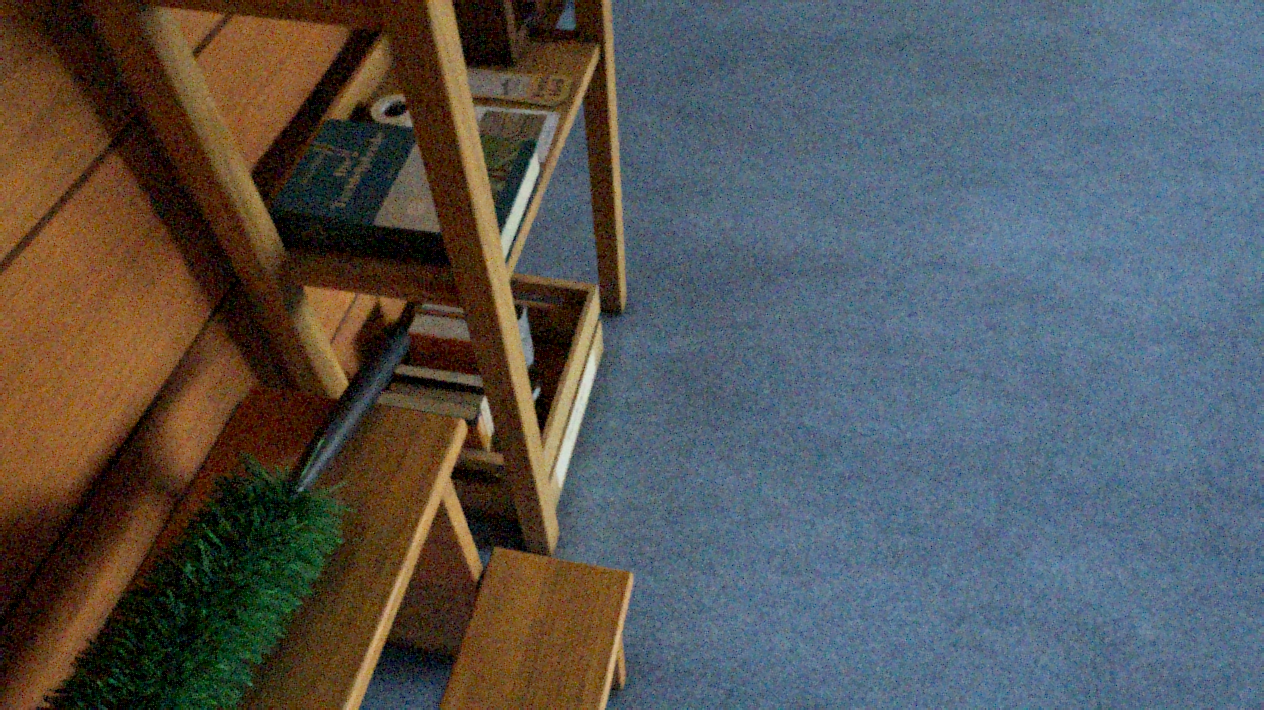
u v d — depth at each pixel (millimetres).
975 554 1025
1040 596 992
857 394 1170
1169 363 1187
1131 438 1116
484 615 778
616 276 1208
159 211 677
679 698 934
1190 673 938
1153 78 1572
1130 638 961
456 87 555
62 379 610
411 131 796
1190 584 997
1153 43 1637
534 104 872
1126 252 1315
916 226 1364
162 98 600
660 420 1154
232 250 713
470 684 741
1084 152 1457
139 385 683
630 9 1772
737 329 1246
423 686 951
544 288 1140
